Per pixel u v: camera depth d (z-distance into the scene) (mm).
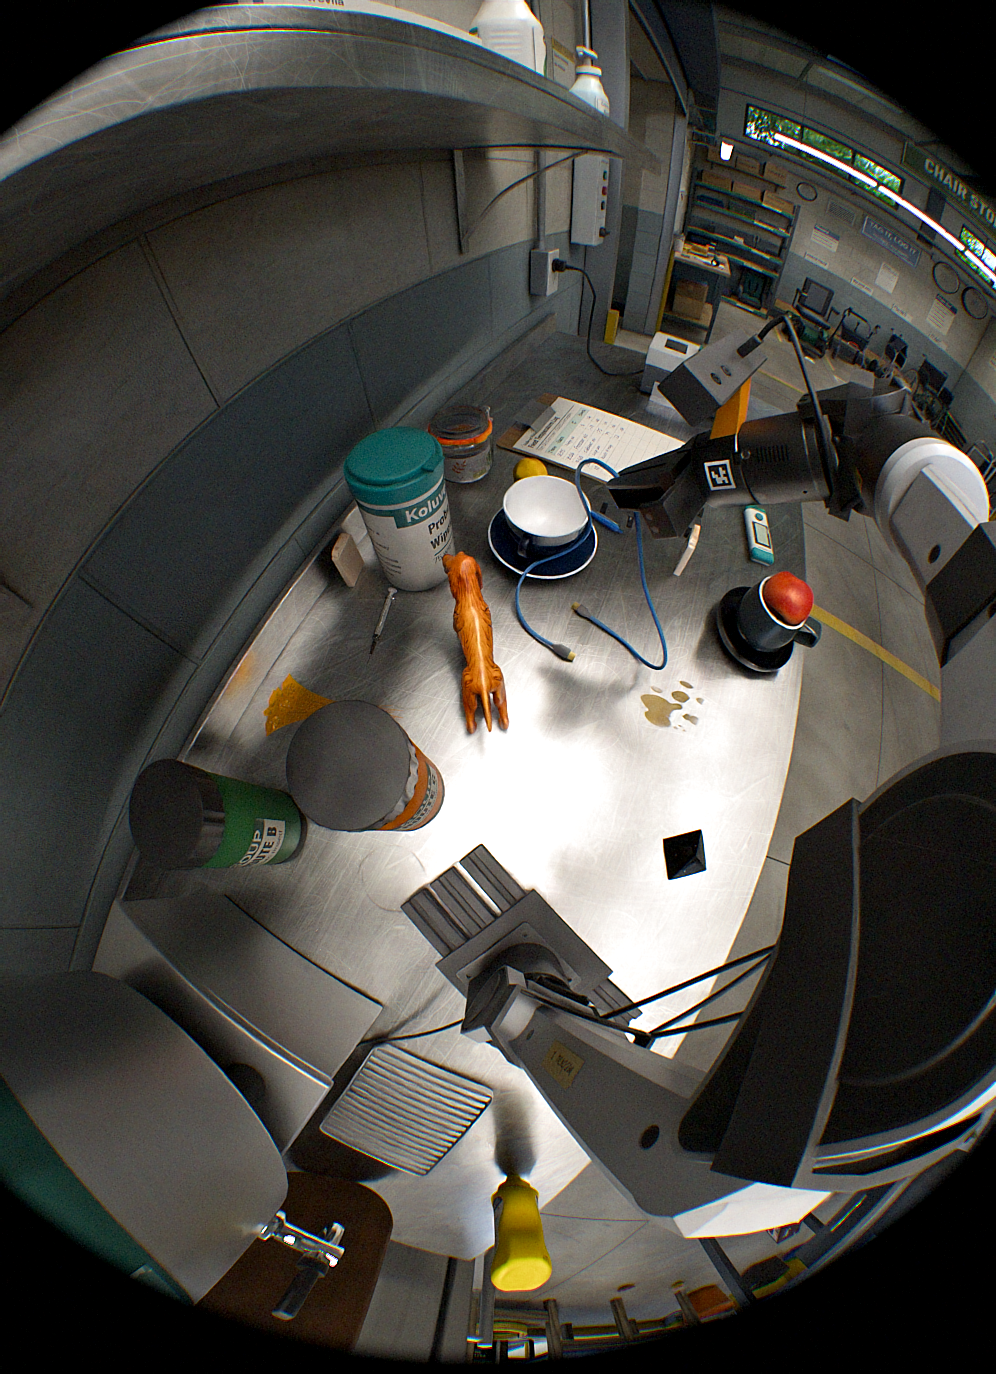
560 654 489
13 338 82
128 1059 96
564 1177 207
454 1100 272
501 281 574
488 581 545
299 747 266
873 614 1451
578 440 655
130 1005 142
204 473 312
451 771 447
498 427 687
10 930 168
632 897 375
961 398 1849
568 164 458
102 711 291
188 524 322
